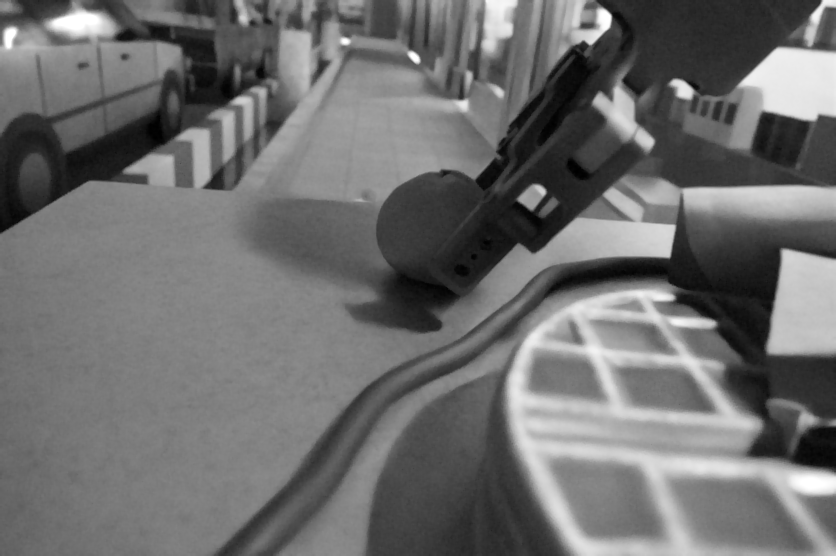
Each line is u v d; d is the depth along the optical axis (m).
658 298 0.203
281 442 0.172
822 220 0.178
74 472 0.154
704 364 0.161
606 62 0.214
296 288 0.266
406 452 0.174
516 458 0.118
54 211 0.321
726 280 0.215
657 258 0.328
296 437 0.175
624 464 0.120
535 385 0.145
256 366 0.206
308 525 0.146
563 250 0.352
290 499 0.141
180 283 0.259
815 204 0.180
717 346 0.175
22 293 0.236
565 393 0.143
